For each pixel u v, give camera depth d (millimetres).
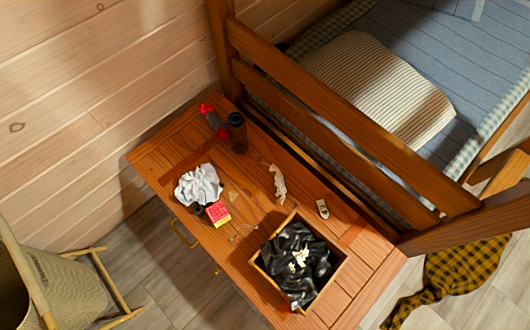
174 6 880
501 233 648
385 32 1384
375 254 957
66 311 908
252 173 1074
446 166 1096
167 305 1336
